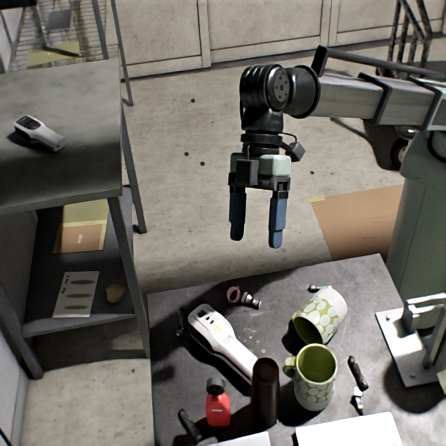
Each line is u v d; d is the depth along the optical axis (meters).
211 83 3.626
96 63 2.105
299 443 1.020
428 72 1.224
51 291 2.088
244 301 1.262
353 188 2.835
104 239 2.268
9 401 1.924
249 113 0.836
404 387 1.108
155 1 3.406
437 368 2.053
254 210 2.756
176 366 1.167
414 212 1.747
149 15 3.456
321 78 0.911
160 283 2.456
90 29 3.447
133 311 2.003
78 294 2.070
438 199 1.649
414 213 1.749
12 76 2.068
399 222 1.857
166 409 1.100
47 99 1.941
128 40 3.537
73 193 1.578
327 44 3.848
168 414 1.092
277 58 3.804
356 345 1.181
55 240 2.273
